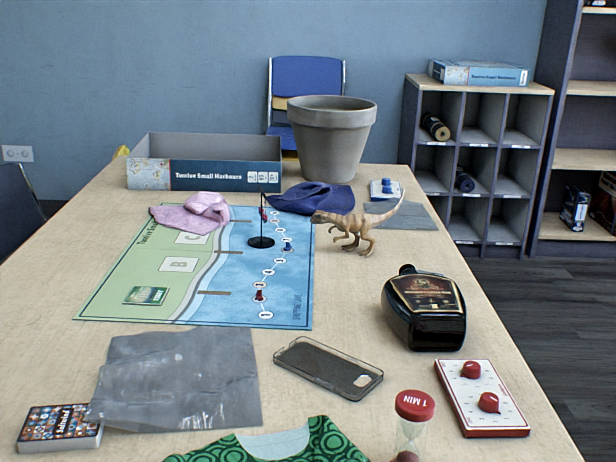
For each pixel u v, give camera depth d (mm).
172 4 2980
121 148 2357
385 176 1766
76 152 3245
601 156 3122
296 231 1337
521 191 3004
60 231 1290
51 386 803
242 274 1129
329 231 1237
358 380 843
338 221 1202
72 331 930
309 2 2987
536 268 2998
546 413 793
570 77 3126
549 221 3256
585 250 3133
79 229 1304
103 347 893
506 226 3242
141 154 1702
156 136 1802
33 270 1115
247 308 1012
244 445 712
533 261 3075
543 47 3020
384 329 972
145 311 990
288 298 1050
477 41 3067
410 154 2903
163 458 691
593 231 3143
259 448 709
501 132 2830
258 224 1367
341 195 1577
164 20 3007
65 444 693
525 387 844
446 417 778
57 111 3163
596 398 2044
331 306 1035
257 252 1224
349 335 951
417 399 644
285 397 802
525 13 3021
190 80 3116
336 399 802
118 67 3086
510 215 3218
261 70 3103
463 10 3012
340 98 1768
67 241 1243
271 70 3037
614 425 1918
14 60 3066
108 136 3216
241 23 3018
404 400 641
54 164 3267
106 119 3183
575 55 3086
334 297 1065
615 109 3191
